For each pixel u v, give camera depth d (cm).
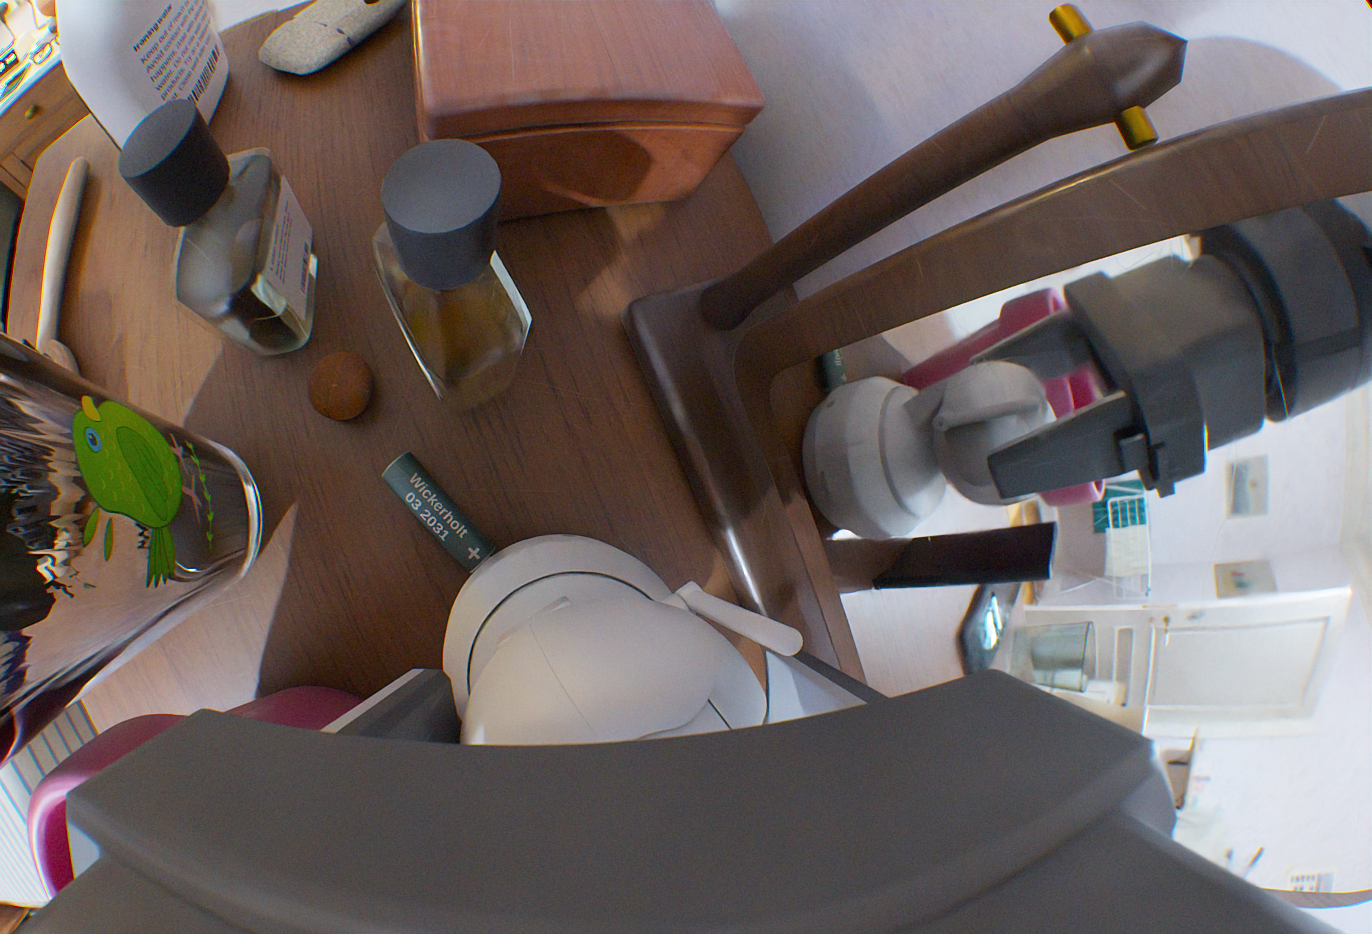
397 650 15.9
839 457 14.5
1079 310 7.0
